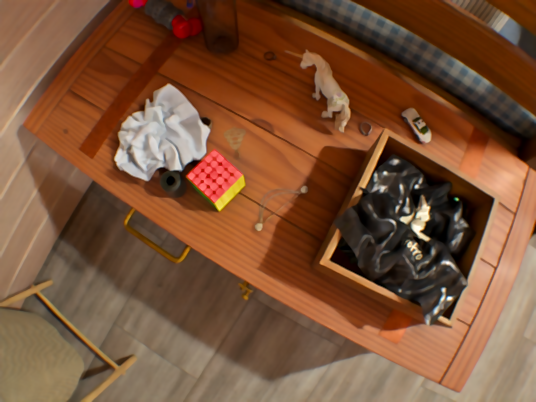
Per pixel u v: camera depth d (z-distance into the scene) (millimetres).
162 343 1022
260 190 622
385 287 536
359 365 1011
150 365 1003
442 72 760
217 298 1059
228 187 559
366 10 745
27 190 837
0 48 534
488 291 580
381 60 874
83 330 1022
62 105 661
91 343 936
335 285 586
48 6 588
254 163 633
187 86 669
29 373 565
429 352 556
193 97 663
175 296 1058
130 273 1071
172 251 1090
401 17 616
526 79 542
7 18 508
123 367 929
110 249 1087
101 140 641
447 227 535
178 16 662
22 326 704
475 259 496
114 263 1077
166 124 636
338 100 585
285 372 1006
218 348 1022
